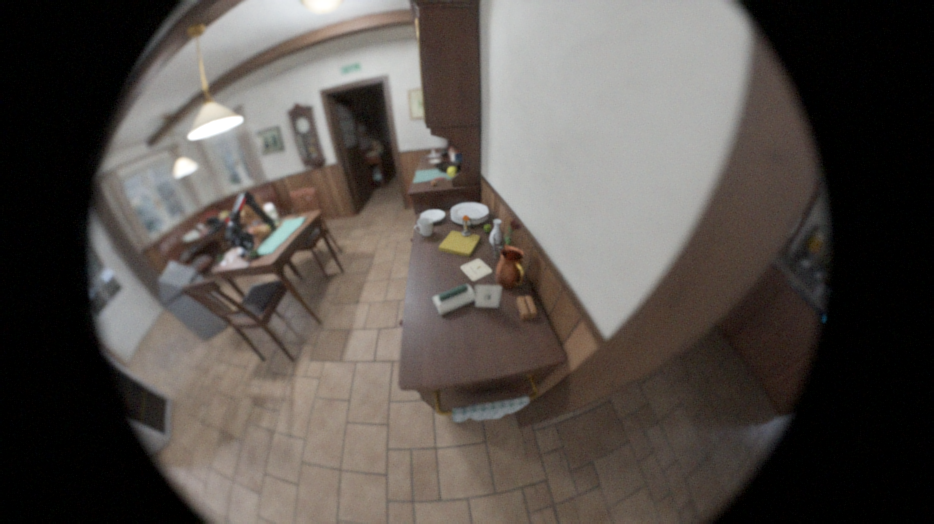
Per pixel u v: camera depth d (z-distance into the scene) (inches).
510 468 25.62
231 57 28.89
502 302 23.45
